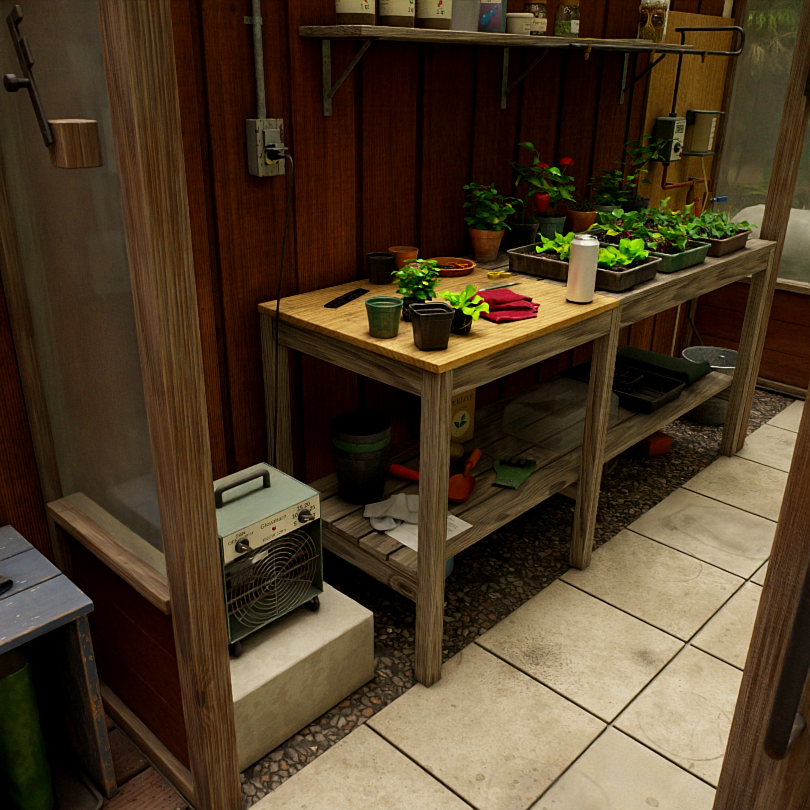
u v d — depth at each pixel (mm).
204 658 1349
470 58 2215
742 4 3222
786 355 3502
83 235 1563
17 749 1383
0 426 1550
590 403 2093
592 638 2006
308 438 2173
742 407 2889
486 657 1935
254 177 1813
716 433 3154
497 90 2335
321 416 2185
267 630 1723
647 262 2163
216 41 1652
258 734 1611
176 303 1118
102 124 1539
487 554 2343
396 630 2026
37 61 1416
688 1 2979
